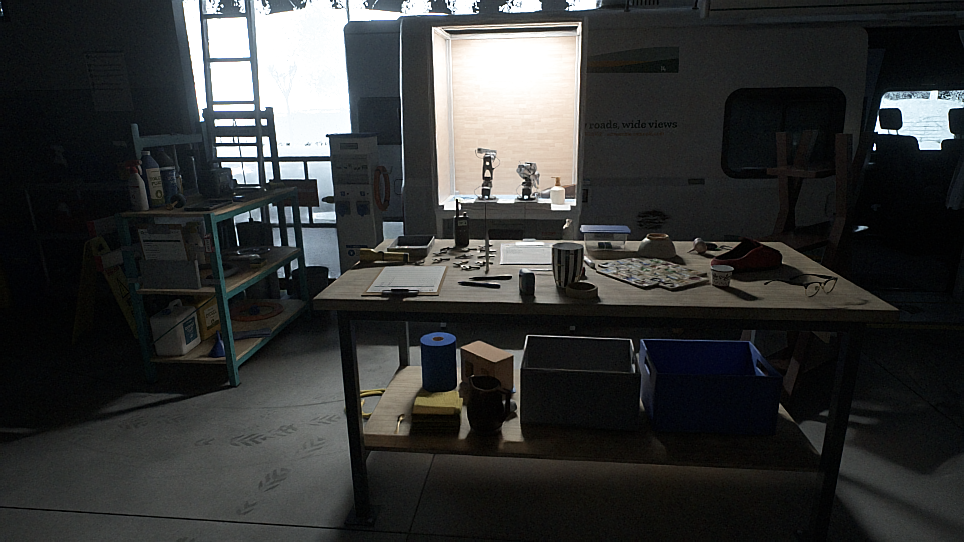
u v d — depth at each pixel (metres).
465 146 3.819
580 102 3.092
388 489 2.078
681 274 1.820
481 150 3.555
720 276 1.691
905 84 5.261
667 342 2.149
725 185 3.878
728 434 1.923
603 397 1.922
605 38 3.927
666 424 1.925
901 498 1.987
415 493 2.054
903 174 4.992
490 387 1.985
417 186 4.198
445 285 1.768
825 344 2.968
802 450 1.828
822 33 3.689
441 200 3.576
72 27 3.914
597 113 3.992
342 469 2.199
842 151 2.335
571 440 1.903
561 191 3.427
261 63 48.906
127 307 3.518
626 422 1.936
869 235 5.776
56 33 3.937
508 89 3.686
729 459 1.787
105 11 3.860
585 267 1.941
